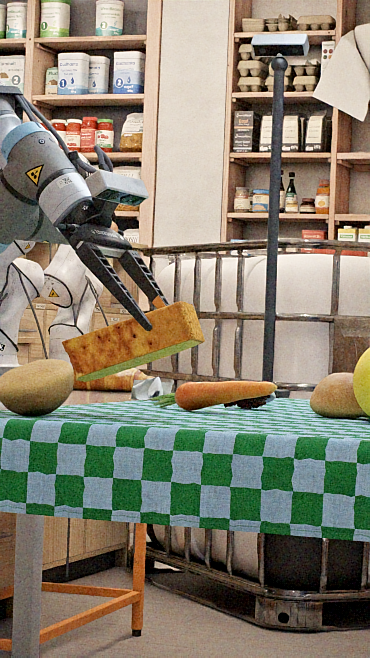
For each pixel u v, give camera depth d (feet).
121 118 25.220
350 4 23.699
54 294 15.398
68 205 6.591
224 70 23.916
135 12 25.165
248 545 17.389
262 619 16.798
